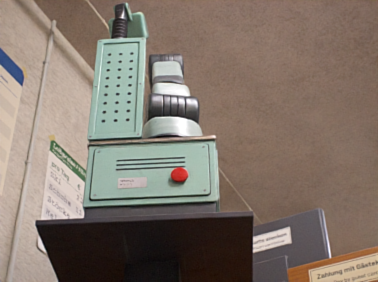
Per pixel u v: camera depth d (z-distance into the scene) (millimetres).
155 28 2700
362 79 2919
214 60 2831
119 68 1516
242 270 1288
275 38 2742
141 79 1486
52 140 2408
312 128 3156
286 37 2739
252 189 3511
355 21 2679
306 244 1853
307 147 3259
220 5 2615
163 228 1178
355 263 1478
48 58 2525
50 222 1170
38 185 2246
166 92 1586
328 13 2648
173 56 1861
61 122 2504
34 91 2402
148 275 1245
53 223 1168
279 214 3683
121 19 1626
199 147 1354
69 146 2503
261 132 3175
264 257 1891
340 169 3389
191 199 1278
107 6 2616
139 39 1570
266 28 2703
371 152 3290
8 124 2195
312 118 3104
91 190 1303
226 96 2993
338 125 3141
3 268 1958
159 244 1217
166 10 2632
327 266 1505
